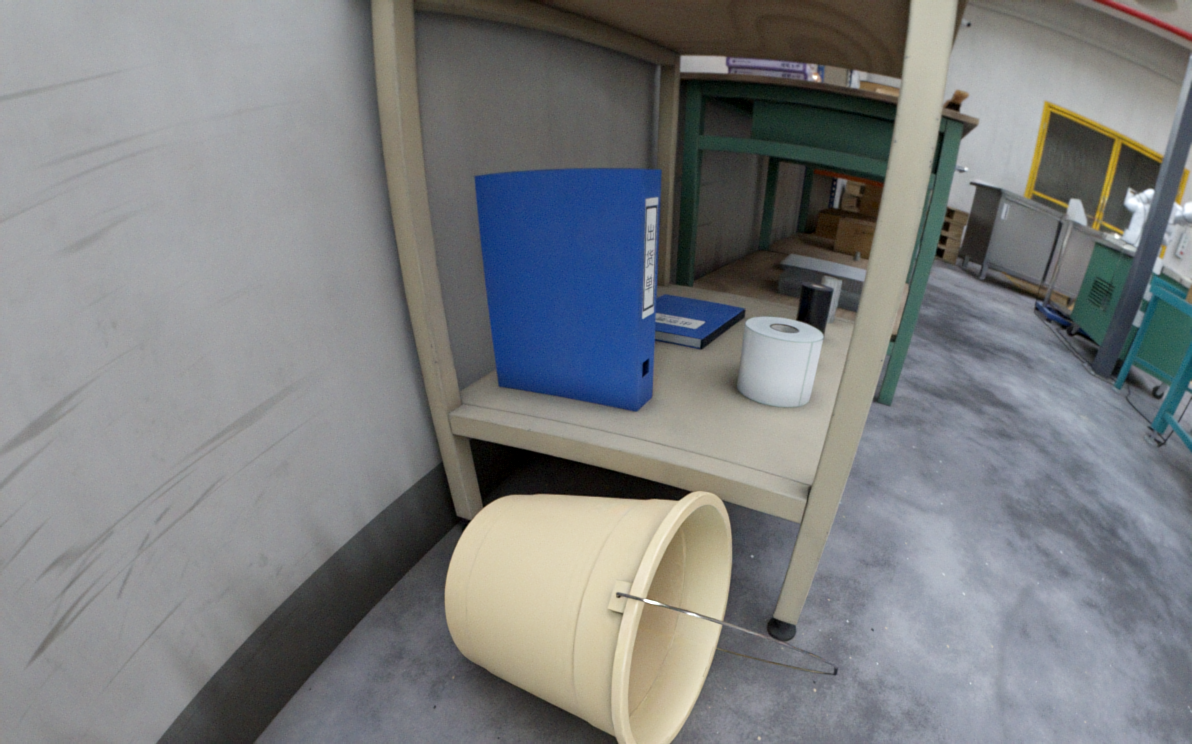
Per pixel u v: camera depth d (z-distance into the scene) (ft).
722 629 2.444
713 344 2.869
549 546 1.601
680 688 2.173
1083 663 2.371
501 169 1.966
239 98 0.768
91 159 0.508
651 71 2.467
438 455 2.538
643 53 2.059
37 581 0.901
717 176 4.236
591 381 2.199
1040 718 2.145
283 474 1.715
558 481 3.184
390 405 2.098
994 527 3.109
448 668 2.255
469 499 2.645
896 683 2.268
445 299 2.108
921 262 3.186
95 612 1.131
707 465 1.957
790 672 2.295
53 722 1.026
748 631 1.317
